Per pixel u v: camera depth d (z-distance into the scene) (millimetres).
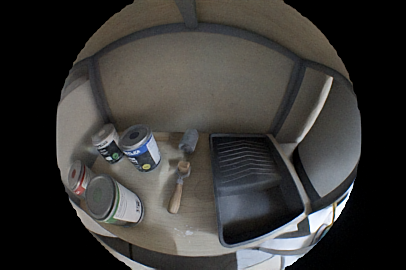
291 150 492
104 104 283
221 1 61
